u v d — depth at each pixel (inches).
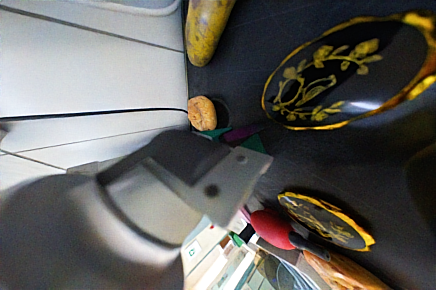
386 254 3.49
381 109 2.08
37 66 4.35
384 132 2.43
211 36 3.89
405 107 2.11
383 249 3.49
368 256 3.96
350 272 4.09
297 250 7.38
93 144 8.17
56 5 3.66
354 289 3.89
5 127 5.15
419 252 2.89
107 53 5.07
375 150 2.66
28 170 7.13
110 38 4.79
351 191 3.43
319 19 2.40
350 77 2.15
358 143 2.82
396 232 3.06
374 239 3.32
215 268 176.64
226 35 4.20
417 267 3.06
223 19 3.49
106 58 5.18
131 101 7.25
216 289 174.15
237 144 7.02
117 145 9.41
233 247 192.33
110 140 8.67
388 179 2.71
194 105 6.68
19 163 6.56
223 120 6.98
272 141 4.84
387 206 2.96
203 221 113.20
